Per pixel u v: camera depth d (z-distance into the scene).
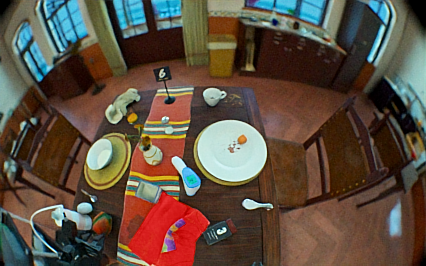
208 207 0.447
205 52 2.176
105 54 1.900
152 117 0.668
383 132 0.531
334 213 0.966
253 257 0.346
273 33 1.432
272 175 0.498
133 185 0.486
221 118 0.651
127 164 0.531
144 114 0.685
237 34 1.894
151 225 0.408
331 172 0.554
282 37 1.456
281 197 0.711
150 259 0.334
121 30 1.812
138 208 0.440
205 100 0.666
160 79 0.606
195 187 0.419
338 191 0.457
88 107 1.940
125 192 0.471
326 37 1.438
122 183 0.491
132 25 1.783
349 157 0.450
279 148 0.883
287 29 1.350
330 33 1.436
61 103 2.223
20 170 0.533
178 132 0.613
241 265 0.334
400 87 0.980
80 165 1.331
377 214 0.778
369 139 0.335
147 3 1.464
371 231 0.694
